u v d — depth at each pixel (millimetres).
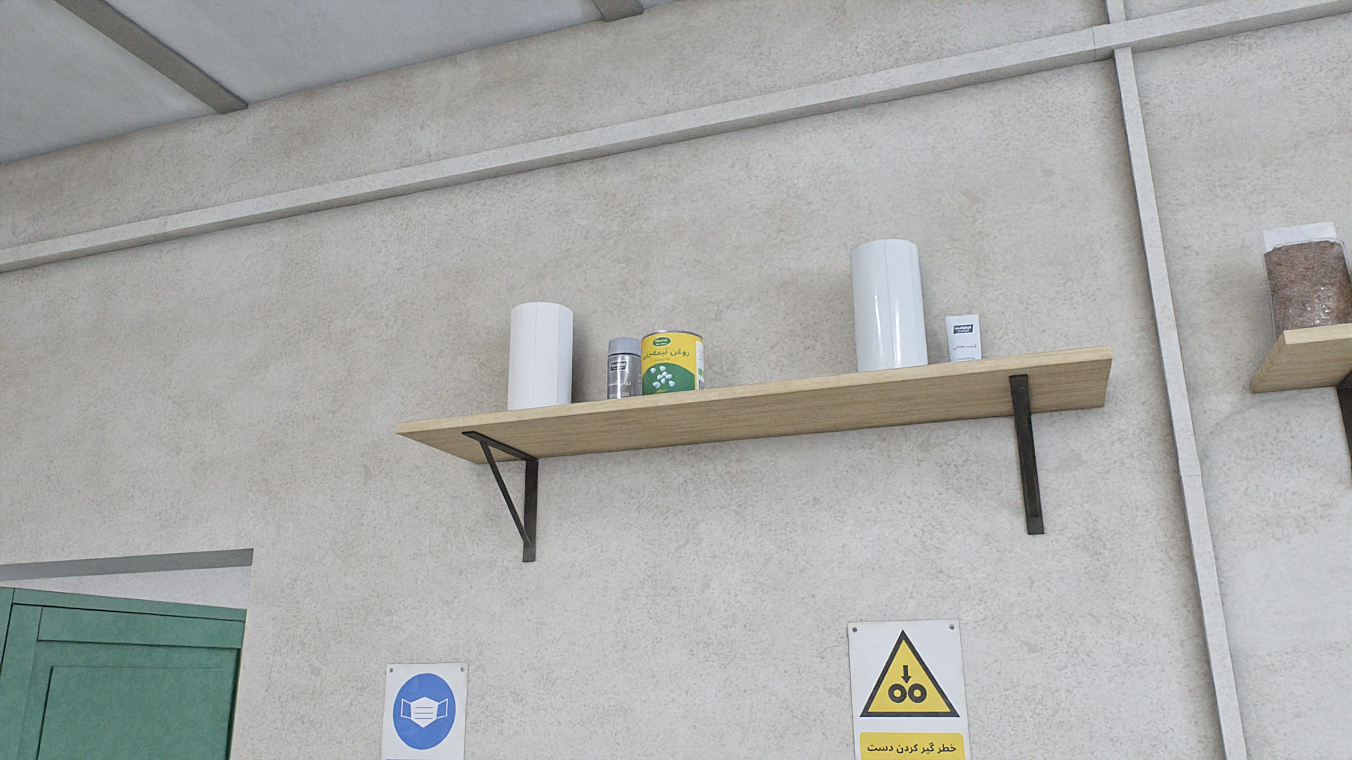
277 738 1893
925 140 1778
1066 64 1719
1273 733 1368
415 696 1817
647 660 1692
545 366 1762
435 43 2172
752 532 1691
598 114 2035
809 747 1566
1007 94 1749
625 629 1720
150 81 2297
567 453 1827
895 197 1767
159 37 2143
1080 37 1690
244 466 2097
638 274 1902
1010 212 1690
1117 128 1667
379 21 2098
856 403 1520
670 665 1676
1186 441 1480
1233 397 1498
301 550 1991
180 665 3268
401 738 1804
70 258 2450
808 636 1613
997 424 1603
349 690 1869
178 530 2111
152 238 2346
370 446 2003
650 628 1705
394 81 2251
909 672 1545
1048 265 1644
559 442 1744
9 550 2260
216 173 2364
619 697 1691
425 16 2084
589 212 1978
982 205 1710
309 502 2016
